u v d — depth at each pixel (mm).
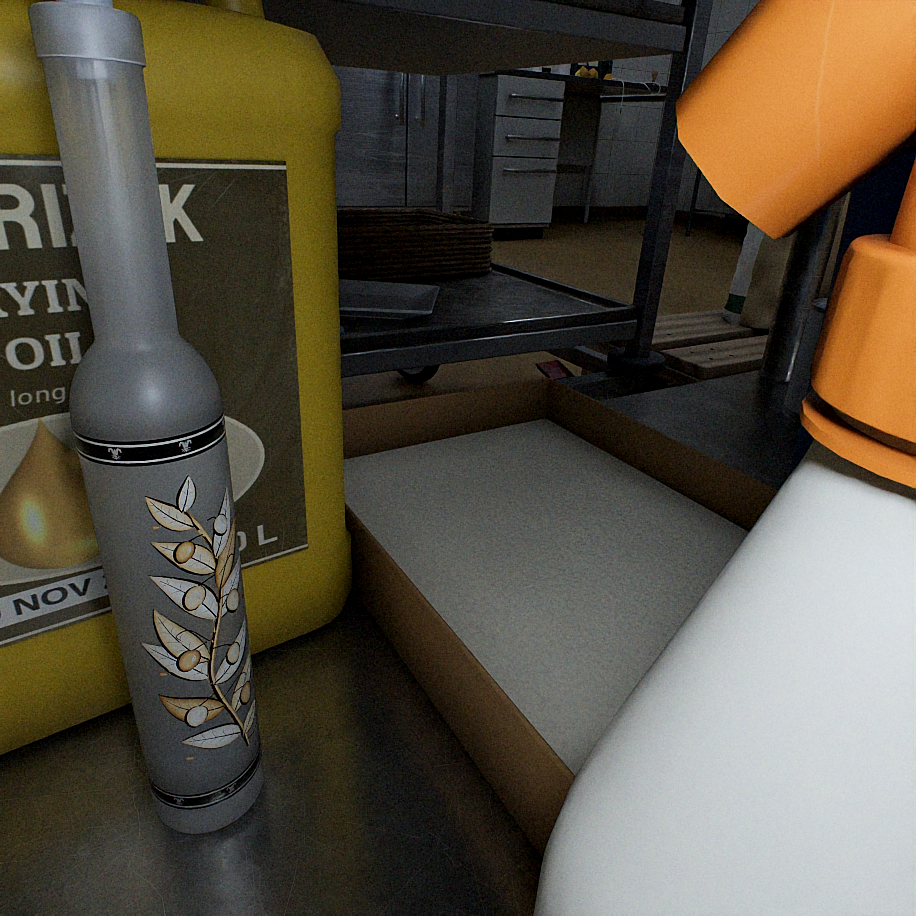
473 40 709
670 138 765
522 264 2719
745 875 70
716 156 78
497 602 344
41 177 202
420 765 275
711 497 448
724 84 75
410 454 498
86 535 250
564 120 3896
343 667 323
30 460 229
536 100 3111
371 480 458
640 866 77
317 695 306
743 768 73
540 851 240
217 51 217
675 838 75
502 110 3045
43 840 239
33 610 249
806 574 75
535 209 3345
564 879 85
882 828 65
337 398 303
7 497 229
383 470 473
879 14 62
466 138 2936
